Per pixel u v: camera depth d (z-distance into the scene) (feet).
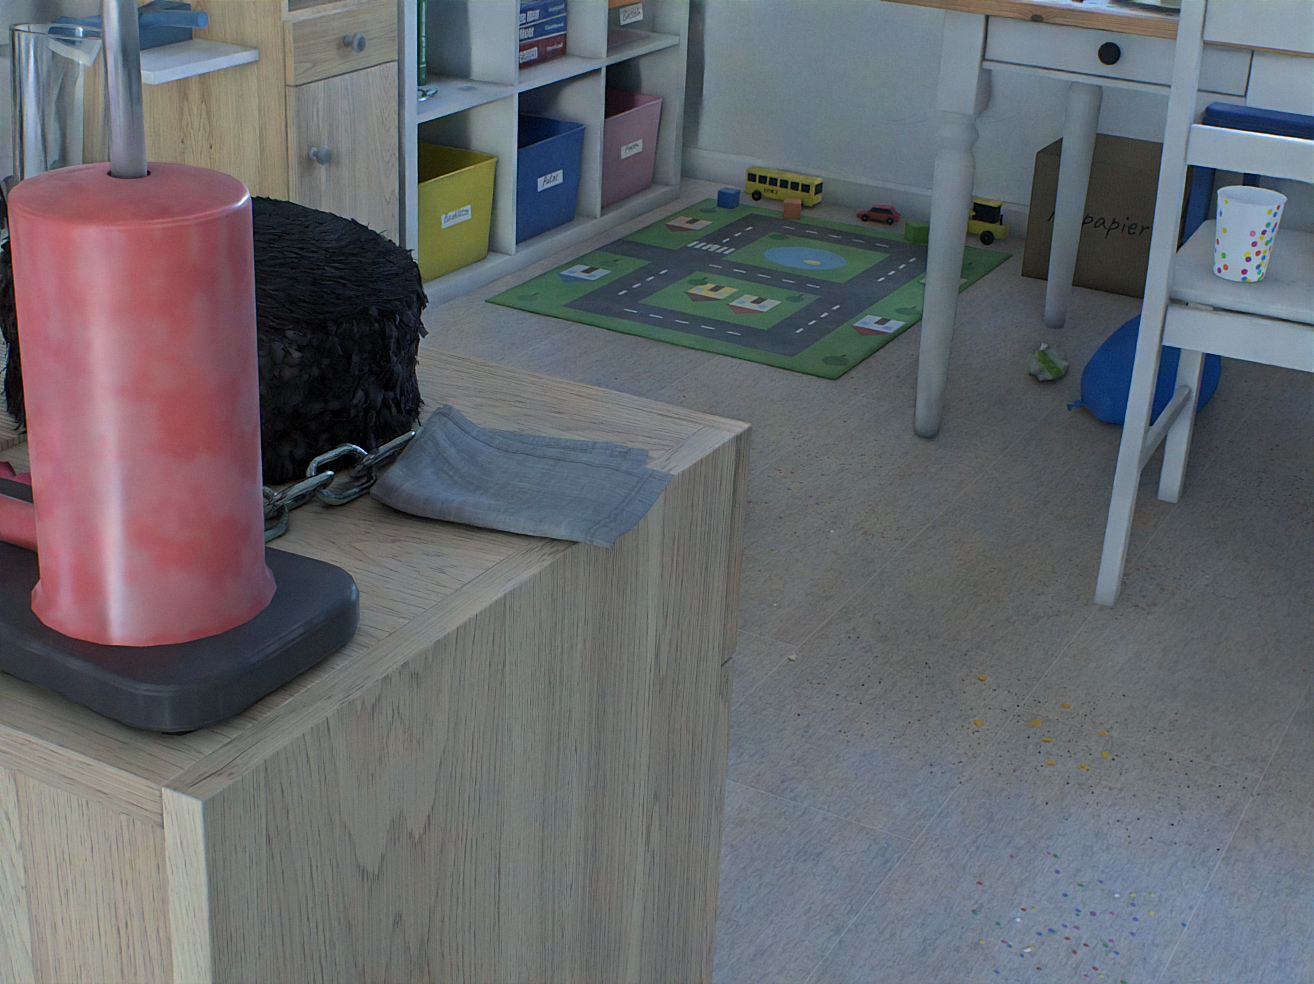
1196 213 12.401
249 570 2.360
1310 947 6.702
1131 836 7.283
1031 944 6.644
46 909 2.400
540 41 13.415
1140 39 9.574
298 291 2.913
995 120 14.522
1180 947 6.668
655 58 14.817
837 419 11.070
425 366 3.417
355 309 2.923
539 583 2.709
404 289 3.058
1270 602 9.161
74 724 2.268
